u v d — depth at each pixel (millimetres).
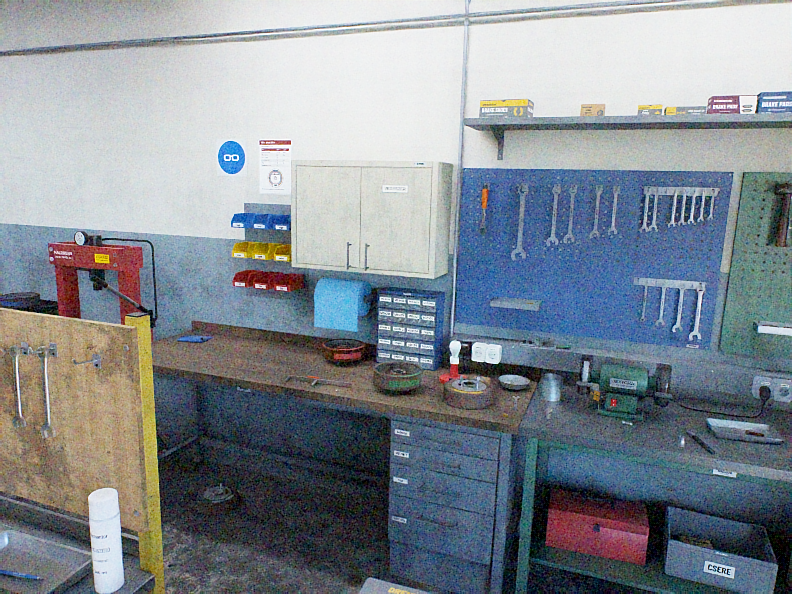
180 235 3679
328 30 3096
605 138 2703
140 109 3623
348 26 3012
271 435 3692
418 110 2996
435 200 2787
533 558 2611
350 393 2681
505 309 2989
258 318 3574
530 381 2922
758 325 2513
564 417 2467
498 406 2572
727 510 2790
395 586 1190
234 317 3638
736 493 2763
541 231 2858
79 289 4075
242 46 3295
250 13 3242
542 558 2611
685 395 2752
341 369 3029
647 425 2407
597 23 2633
